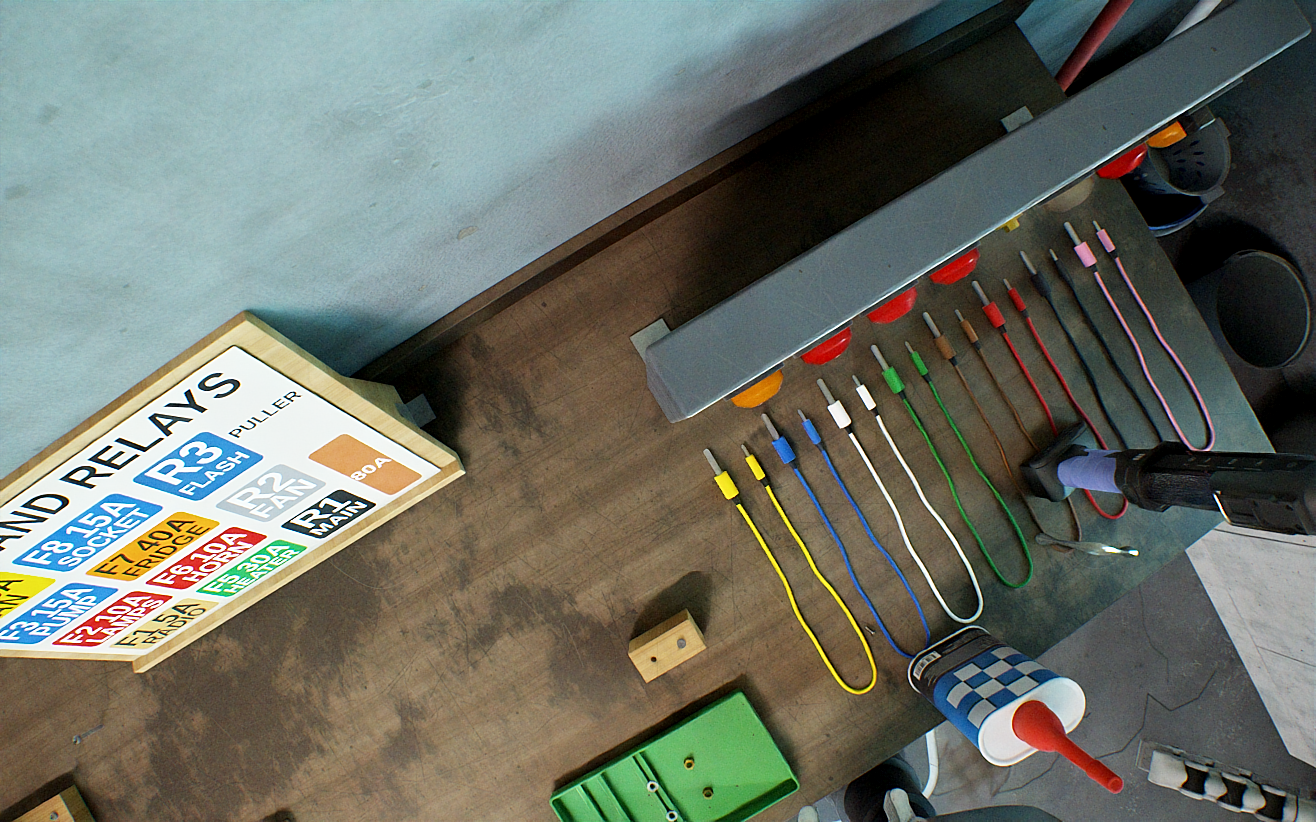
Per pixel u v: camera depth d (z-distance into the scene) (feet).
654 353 1.316
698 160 2.138
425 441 2.063
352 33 0.834
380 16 0.835
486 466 2.285
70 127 0.694
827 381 2.299
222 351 1.352
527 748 2.234
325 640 2.253
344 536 2.223
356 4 0.792
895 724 2.237
